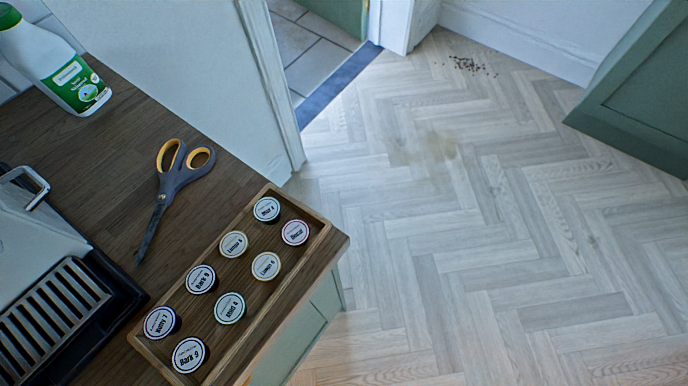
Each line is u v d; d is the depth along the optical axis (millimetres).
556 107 1713
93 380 362
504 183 1506
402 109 1715
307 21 2052
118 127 525
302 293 403
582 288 1287
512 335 1211
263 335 381
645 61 1219
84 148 507
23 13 509
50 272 364
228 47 869
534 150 1589
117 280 381
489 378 1148
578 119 1594
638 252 1351
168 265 421
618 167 1541
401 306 1261
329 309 904
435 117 1689
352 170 1546
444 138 1627
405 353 1186
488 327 1224
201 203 461
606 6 1468
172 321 354
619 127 1452
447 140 1621
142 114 537
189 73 815
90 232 442
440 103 1732
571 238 1382
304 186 1508
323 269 417
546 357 1176
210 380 342
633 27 1398
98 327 343
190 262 422
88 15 584
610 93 1370
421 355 1183
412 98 1750
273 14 2087
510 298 1272
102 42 625
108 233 442
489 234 1393
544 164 1552
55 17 544
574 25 1599
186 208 458
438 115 1695
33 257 346
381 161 1568
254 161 1252
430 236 1391
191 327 379
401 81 1808
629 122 1410
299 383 1146
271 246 423
